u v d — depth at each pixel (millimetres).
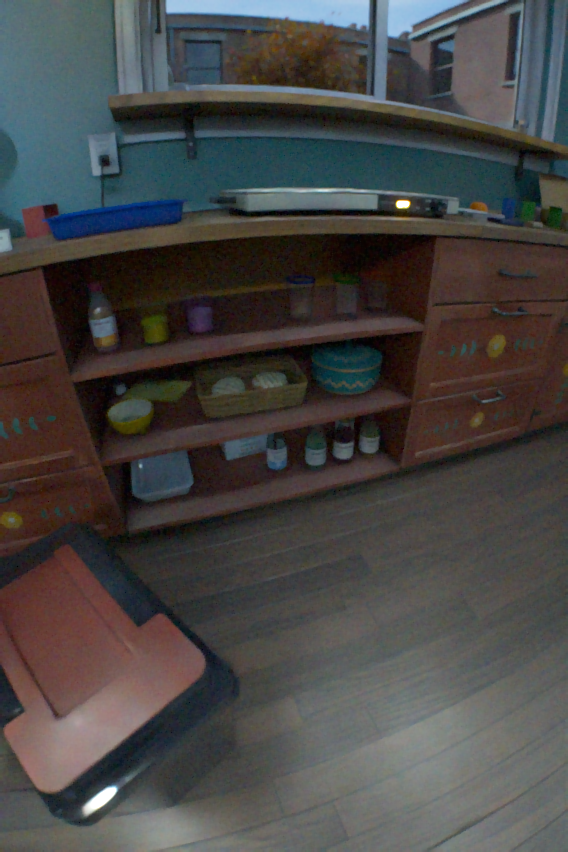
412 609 975
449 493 1341
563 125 1248
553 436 1629
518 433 1455
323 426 1504
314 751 685
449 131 1087
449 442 1338
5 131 756
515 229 914
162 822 547
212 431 1022
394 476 1419
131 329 997
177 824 547
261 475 1272
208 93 754
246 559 1115
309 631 929
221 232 707
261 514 1266
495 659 839
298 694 793
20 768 585
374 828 551
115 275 1091
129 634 417
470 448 1389
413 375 1124
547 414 1474
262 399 1074
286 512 1273
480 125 991
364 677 825
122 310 1148
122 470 1207
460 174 1267
